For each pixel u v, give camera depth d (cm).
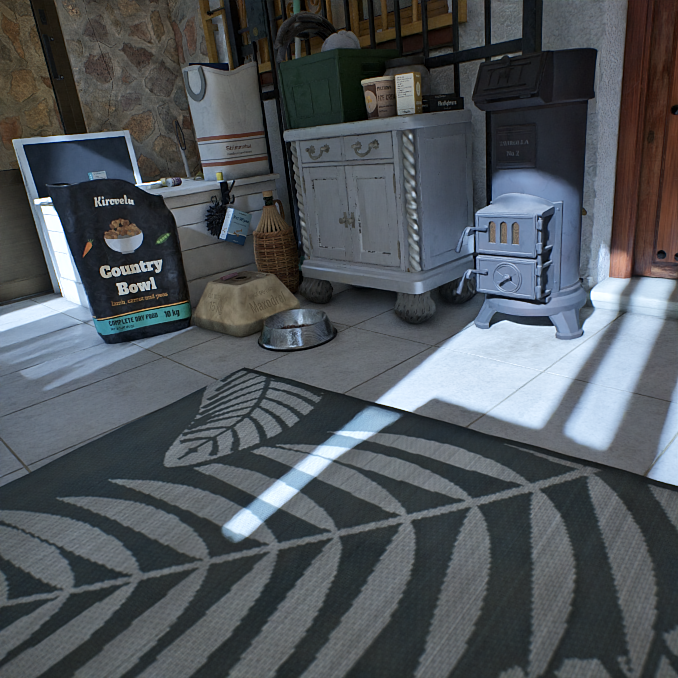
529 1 153.3
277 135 262.4
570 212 147.5
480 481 97.6
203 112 223.7
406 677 64.6
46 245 264.3
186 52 291.5
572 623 69.1
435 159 166.8
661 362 134.6
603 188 171.1
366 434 116.6
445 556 81.8
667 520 84.0
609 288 175.3
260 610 76.0
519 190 146.8
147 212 182.8
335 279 195.9
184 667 69.0
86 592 82.7
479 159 191.8
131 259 183.6
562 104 137.1
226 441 120.0
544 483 95.3
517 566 78.6
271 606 76.5
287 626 73.1
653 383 125.2
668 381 125.3
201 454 116.0
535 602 72.6
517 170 145.4
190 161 313.4
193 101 226.0
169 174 306.4
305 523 92.0
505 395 127.1
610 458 100.6
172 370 163.0
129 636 74.3
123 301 186.0
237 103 223.1
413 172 161.5
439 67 182.1
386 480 100.7
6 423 141.0
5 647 74.8
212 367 161.9
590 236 173.1
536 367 139.2
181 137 302.7
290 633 72.0
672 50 157.1
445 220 175.8
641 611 69.7
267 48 241.4
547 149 140.8
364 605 75.0
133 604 79.5
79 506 103.3
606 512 87.0
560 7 158.6
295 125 190.4
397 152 161.2
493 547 82.5
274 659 68.7
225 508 98.0
